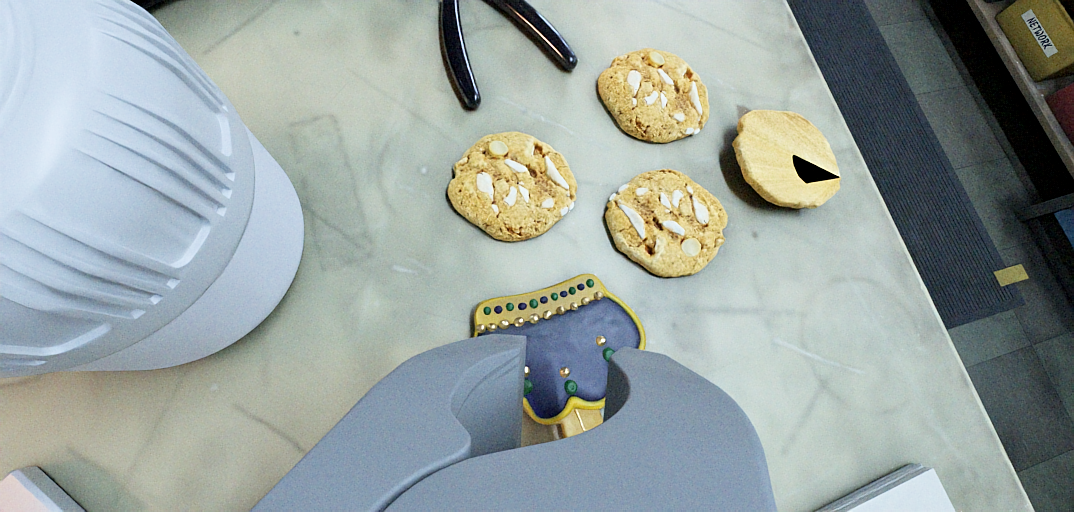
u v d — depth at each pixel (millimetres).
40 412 178
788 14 288
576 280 213
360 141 227
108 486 175
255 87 227
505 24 257
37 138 88
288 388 192
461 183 218
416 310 208
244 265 151
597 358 204
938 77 1552
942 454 222
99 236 99
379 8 249
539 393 196
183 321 140
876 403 225
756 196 248
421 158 228
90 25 99
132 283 110
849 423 220
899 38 1578
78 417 179
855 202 256
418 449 65
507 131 239
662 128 242
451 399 81
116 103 98
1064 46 1308
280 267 175
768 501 58
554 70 253
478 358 103
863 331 234
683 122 244
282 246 173
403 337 204
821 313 234
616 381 107
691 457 66
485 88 244
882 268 246
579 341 205
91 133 94
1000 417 1239
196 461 181
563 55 246
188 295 130
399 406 76
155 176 106
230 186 132
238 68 229
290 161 219
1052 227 1376
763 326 228
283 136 222
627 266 227
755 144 239
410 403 78
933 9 1640
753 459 67
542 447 67
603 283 223
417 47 246
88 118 94
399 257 213
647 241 222
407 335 204
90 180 94
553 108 246
